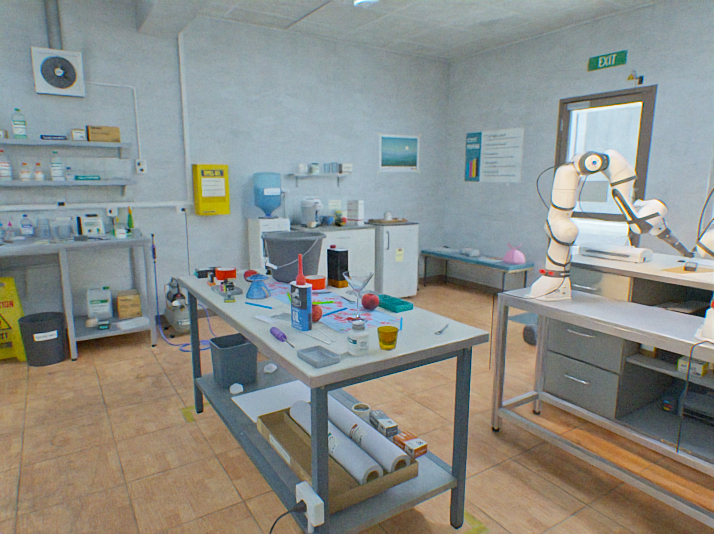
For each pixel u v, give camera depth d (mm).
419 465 1887
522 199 5100
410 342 1593
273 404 2382
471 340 1653
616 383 2450
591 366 2558
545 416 2723
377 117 5346
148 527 1853
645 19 3911
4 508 1957
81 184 3702
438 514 1929
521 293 2429
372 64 5202
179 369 3374
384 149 5463
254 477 2163
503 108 5189
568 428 2594
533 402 2746
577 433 2543
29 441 2452
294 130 4832
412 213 5841
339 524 1565
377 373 1507
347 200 4924
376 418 2154
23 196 3695
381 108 5355
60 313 3593
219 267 2659
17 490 2069
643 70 3962
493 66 5245
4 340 3468
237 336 2738
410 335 1663
